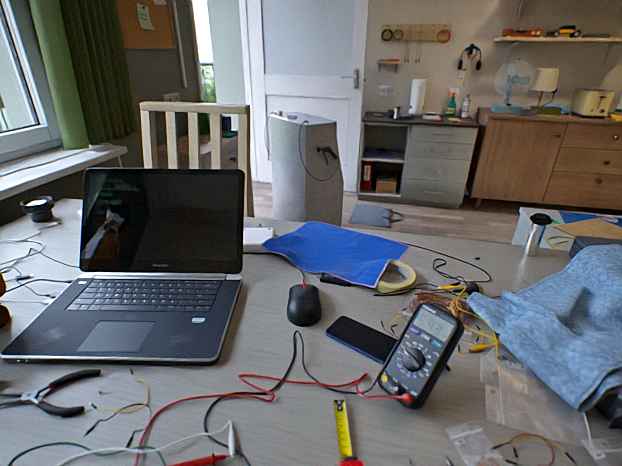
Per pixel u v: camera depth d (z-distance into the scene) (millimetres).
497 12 2777
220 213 820
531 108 2822
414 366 522
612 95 2531
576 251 909
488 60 2933
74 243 981
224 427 501
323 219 2479
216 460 459
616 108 2836
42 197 1122
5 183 1142
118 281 794
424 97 3075
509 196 2961
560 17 2706
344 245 981
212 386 570
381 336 661
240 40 3212
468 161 2906
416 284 824
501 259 925
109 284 783
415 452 479
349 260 904
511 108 2753
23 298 764
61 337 638
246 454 475
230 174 826
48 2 1217
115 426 508
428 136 2886
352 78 3027
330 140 2249
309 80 3134
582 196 2838
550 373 552
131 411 527
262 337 668
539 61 2860
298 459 469
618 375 525
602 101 2559
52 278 832
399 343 555
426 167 3000
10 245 968
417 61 3047
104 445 483
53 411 516
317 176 2303
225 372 595
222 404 541
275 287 809
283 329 688
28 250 945
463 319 709
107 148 1546
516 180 2893
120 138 1749
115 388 565
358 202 3259
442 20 2878
